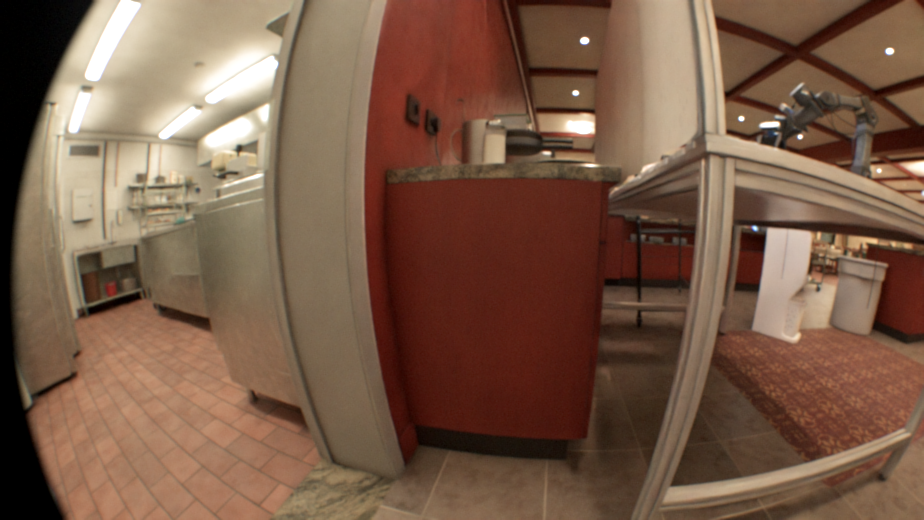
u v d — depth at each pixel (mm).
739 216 1398
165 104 1339
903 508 306
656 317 2358
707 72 296
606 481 768
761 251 3485
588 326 754
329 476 660
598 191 676
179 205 2626
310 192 532
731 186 339
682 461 820
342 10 422
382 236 705
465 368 800
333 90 476
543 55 2916
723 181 344
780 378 1266
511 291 742
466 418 841
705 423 1004
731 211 347
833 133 3060
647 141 565
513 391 809
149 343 990
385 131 648
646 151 575
